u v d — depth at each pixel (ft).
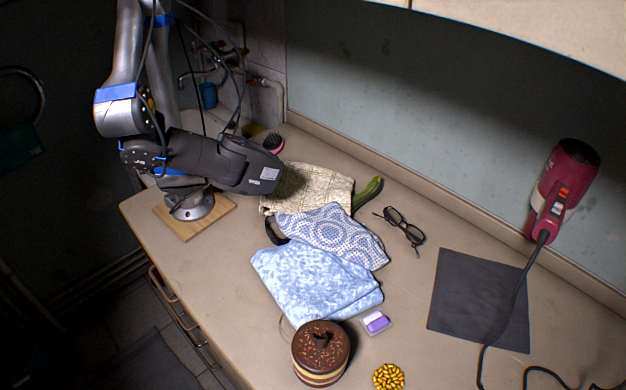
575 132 1.586
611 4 0.472
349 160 3.016
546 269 2.042
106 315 4.717
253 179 1.848
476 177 2.248
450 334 1.724
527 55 1.609
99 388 3.780
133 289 5.143
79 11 2.912
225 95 4.328
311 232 2.071
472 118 2.069
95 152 3.860
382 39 2.288
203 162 1.643
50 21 2.733
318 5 2.546
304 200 2.425
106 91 1.216
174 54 4.043
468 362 1.590
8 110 2.807
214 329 1.759
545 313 1.778
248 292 1.958
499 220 2.222
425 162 2.537
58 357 3.936
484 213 2.279
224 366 2.980
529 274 2.019
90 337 4.388
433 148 2.421
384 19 2.190
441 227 2.378
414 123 2.445
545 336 1.658
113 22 3.258
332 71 2.804
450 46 1.941
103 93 1.214
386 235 2.322
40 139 2.999
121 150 1.406
